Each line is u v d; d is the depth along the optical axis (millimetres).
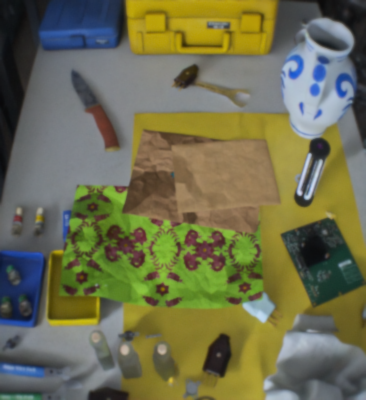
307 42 788
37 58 1081
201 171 899
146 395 692
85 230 821
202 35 1022
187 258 809
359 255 809
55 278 789
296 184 887
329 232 830
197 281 787
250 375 705
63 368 703
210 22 993
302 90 819
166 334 743
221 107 989
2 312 734
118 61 1066
